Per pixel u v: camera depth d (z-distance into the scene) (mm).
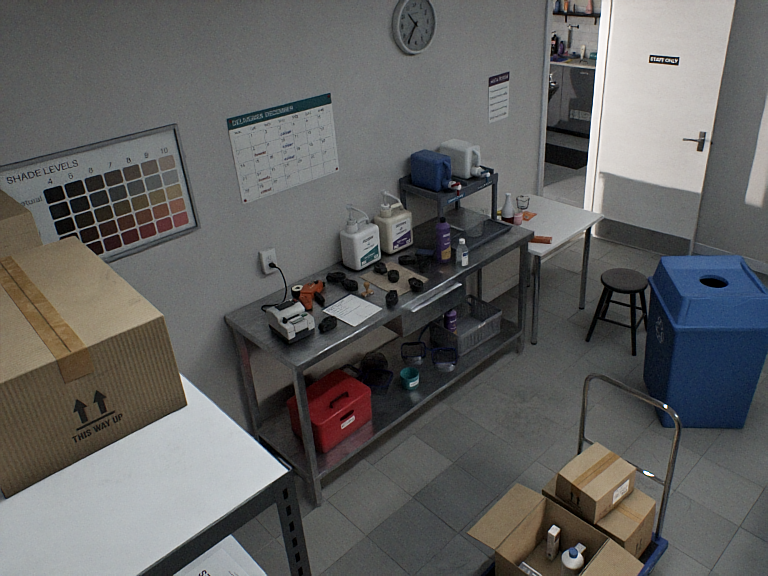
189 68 2645
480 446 3498
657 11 4591
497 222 3874
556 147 7826
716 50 4440
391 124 3540
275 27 2864
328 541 3013
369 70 3316
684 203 5004
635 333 4101
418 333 4118
